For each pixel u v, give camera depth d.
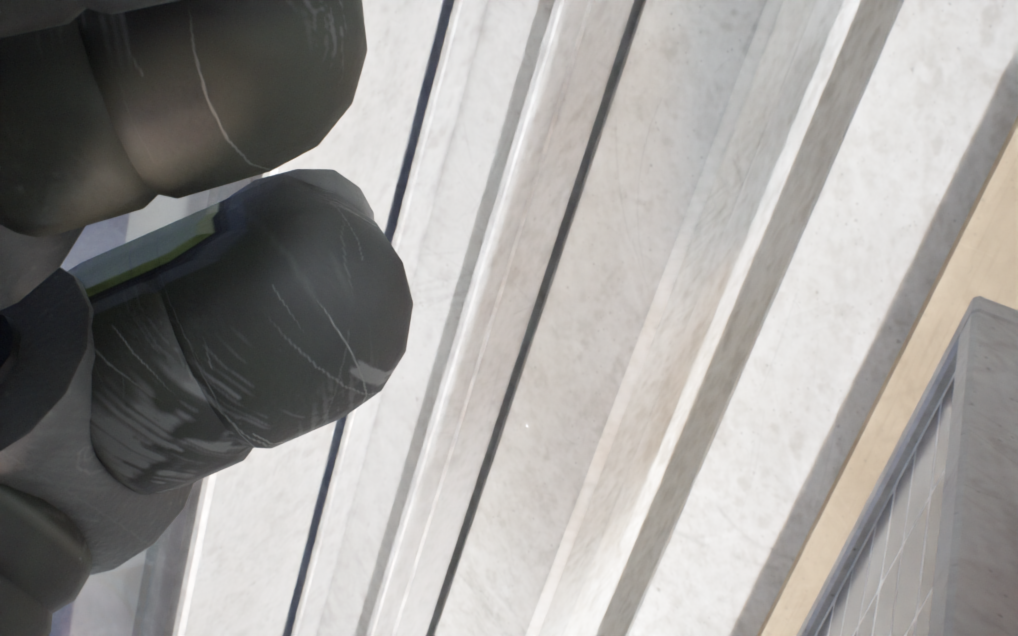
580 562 0.492
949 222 0.412
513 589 0.500
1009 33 0.388
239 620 0.510
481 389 0.464
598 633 0.582
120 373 0.077
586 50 0.400
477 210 0.436
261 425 0.080
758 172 0.452
